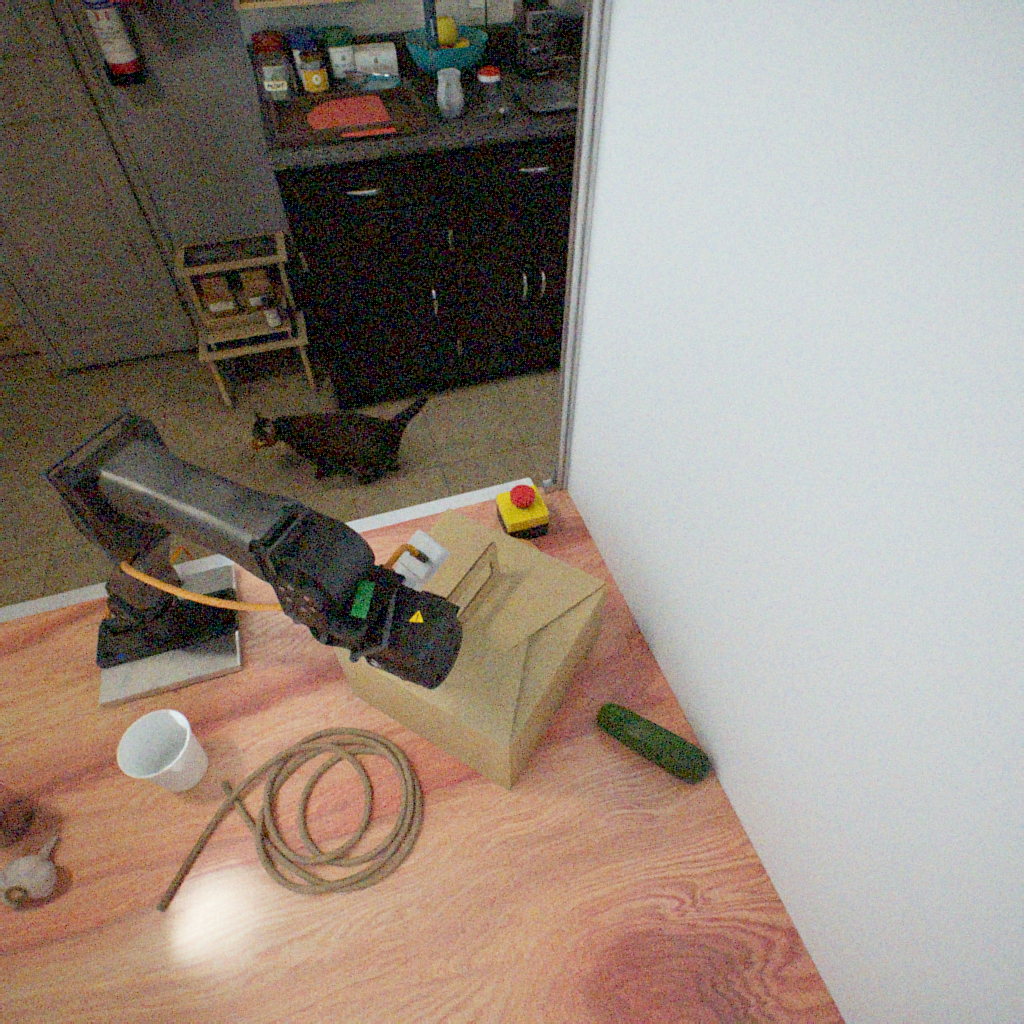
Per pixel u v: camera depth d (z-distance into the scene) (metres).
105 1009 0.653
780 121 0.430
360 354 2.125
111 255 2.238
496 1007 0.653
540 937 0.692
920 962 0.508
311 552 0.465
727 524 0.625
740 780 0.738
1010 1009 0.429
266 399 2.400
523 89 1.859
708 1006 0.653
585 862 0.738
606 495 0.930
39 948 0.686
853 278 0.404
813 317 0.446
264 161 2.164
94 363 2.504
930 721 0.434
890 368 0.394
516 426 2.301
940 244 0.343
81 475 0.518
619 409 0.808
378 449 1.959
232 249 2.227
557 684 0.773
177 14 1.826
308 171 1.681
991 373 0.333
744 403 0.549
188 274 2.143
